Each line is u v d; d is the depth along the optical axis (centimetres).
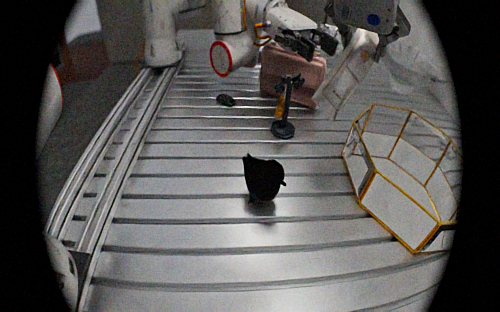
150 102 52.0
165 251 30.3
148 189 36.8
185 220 33.5
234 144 46.5
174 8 62.0
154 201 35.2
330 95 36.1
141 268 27.5
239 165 42.1
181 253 30.7
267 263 29.2
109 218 31.1
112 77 284.3
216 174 40.5
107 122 45.1
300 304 25.7
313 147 47.2
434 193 38.5
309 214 35.1
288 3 279.5
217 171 40.7
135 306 24.1
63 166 162.2
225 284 27.2
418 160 45.5
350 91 34.8
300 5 229.1
